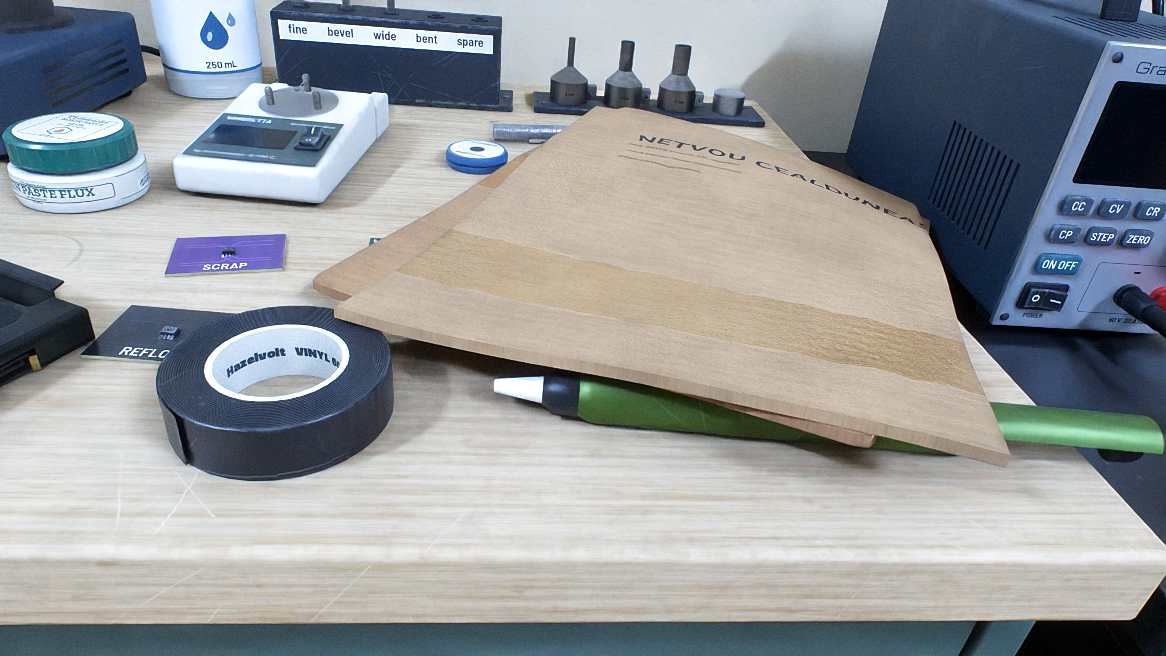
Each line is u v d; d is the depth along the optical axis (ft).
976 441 0.697
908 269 1.121
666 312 0.922
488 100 1.771
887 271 1.099
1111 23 1.291
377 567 0.670
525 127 1.595
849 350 0.866
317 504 0.704
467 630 0.835
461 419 0.825
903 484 0.797
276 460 0.711
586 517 0.719
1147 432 0.816
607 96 1.836
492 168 1.439
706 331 0.879
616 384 0.807
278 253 1.097
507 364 0.920
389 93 1.748
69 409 0.785
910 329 0.949
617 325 0.874
